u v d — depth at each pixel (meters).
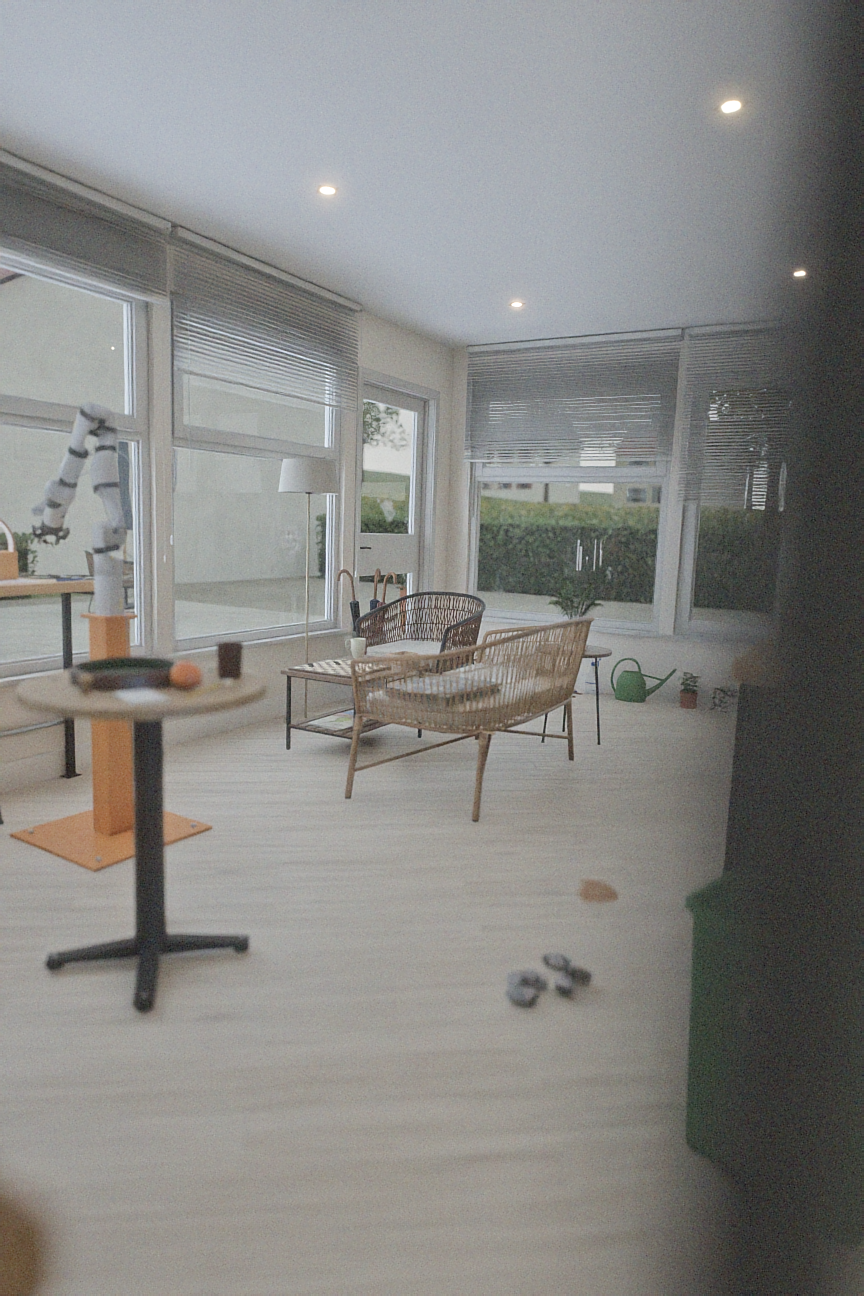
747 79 0.069
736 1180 0.076
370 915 2.498
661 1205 0.083
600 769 4.117
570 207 3.517
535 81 2.537
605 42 2.322
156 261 3.816
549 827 3.290
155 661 2.228
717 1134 0.077
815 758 0.068
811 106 0.064
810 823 0.069
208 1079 1.743
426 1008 2.027
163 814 2.154
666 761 0.082
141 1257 1.319
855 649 0.066
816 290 0.065
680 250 4.001
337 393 5.075
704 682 0.076
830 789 0.068
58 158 3.210
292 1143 1.572
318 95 2.666
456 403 6.438
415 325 5.691
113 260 3.627
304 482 4.533
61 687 2.012
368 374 5.437
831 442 0.065
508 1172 1.520
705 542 0.075
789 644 0.069
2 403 3.336
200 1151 1.544
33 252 3.300
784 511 0.068
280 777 3.808
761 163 0.068
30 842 2.931
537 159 3.072
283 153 3.097
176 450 4.092
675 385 5.538
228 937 2.263
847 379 0.064
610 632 5.982
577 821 3.369
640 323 5.420
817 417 0.066
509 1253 1.350
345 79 2.564
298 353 4.728
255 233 3.973
